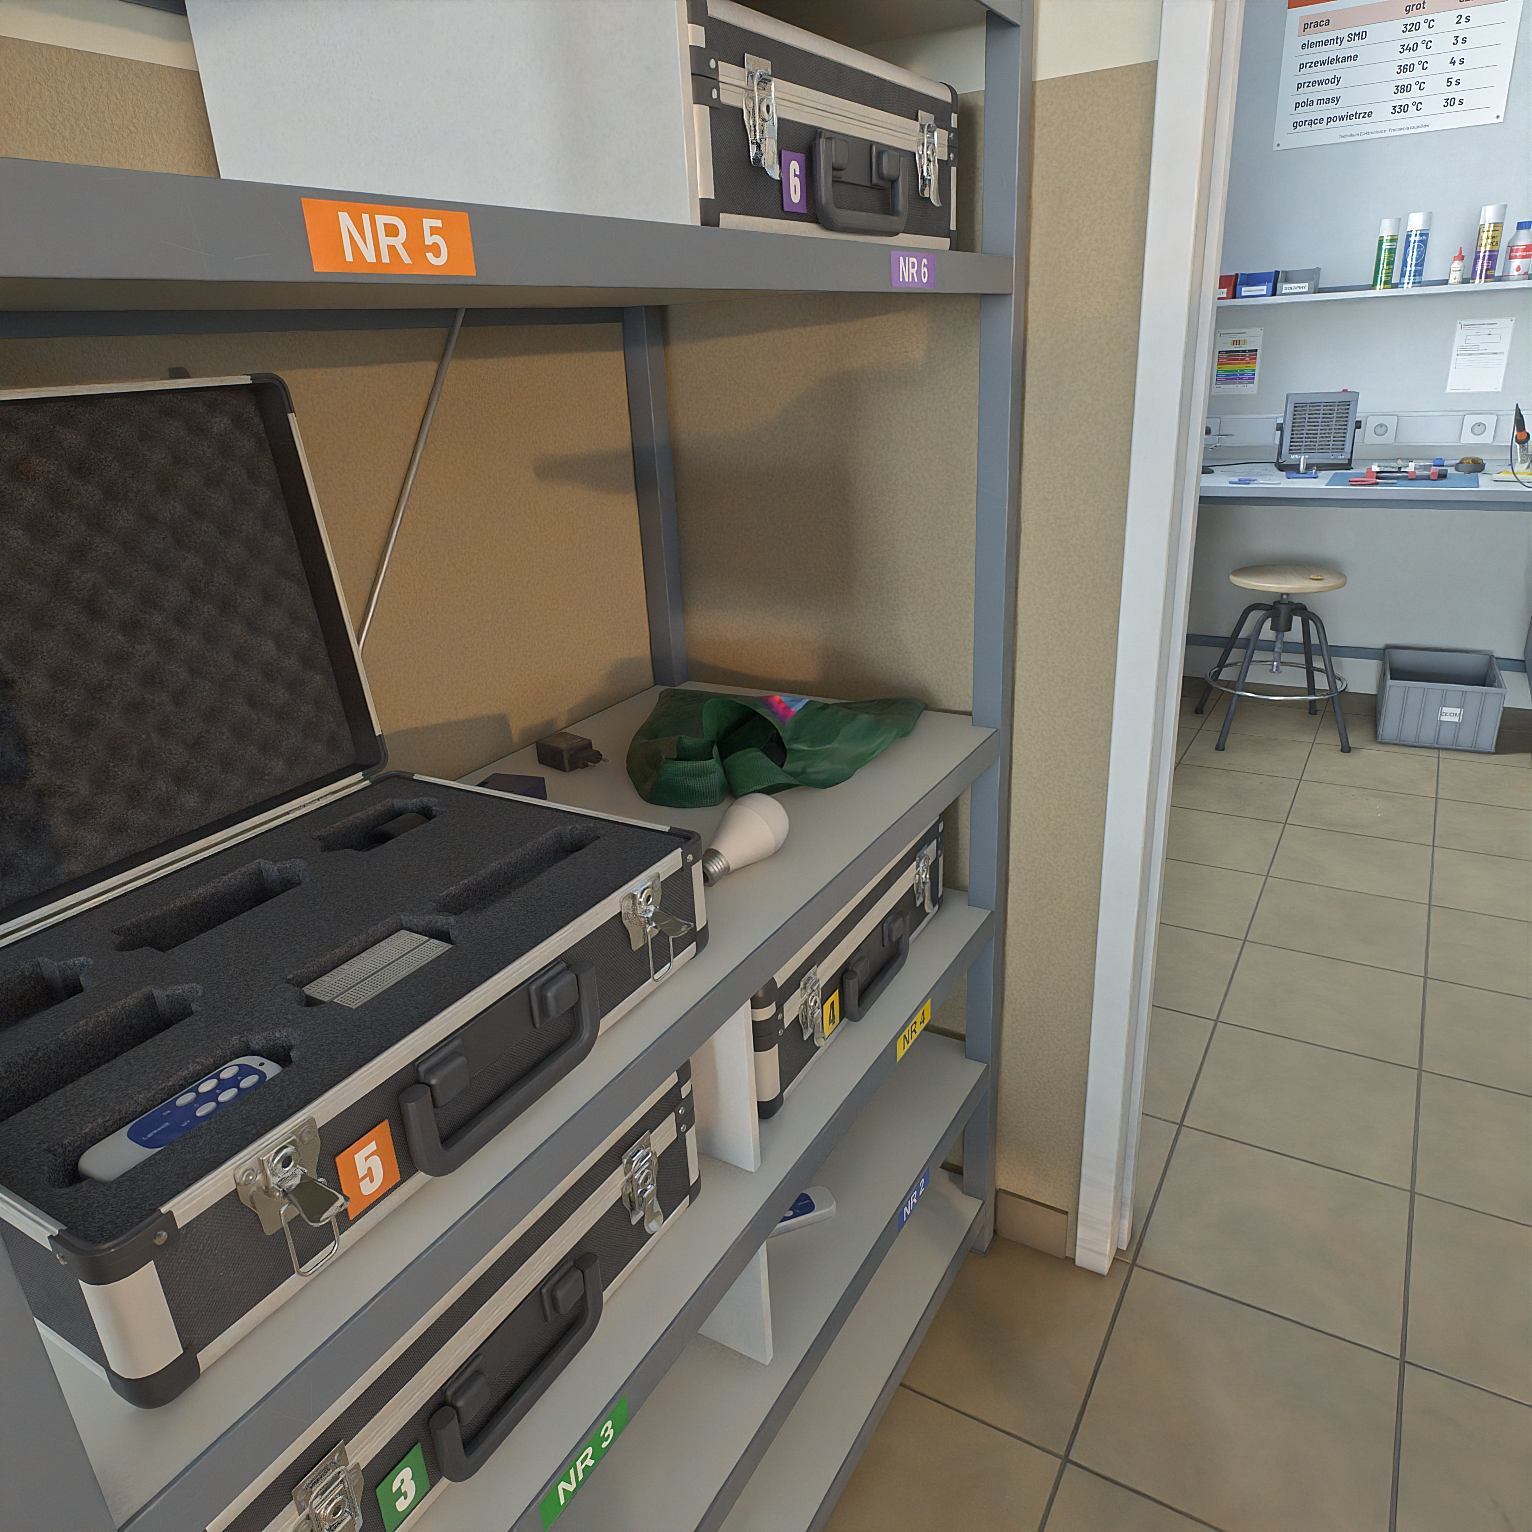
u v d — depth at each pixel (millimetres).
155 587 837
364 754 982
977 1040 1443
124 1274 461
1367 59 3191
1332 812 2887
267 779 919
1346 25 3189
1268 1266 1523
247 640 899
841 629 1403
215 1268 501
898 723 1208
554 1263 759
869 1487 1262
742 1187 940
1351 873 2570
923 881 1272
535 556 1285
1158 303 1080
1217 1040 2005
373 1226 583
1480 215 3183
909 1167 1277
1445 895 2451
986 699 1271
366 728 968
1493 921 2337
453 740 1215
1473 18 3044
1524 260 3038
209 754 873
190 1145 520
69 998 700
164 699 834
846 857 983
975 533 1269
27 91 774
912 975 1237
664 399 1391
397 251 466
